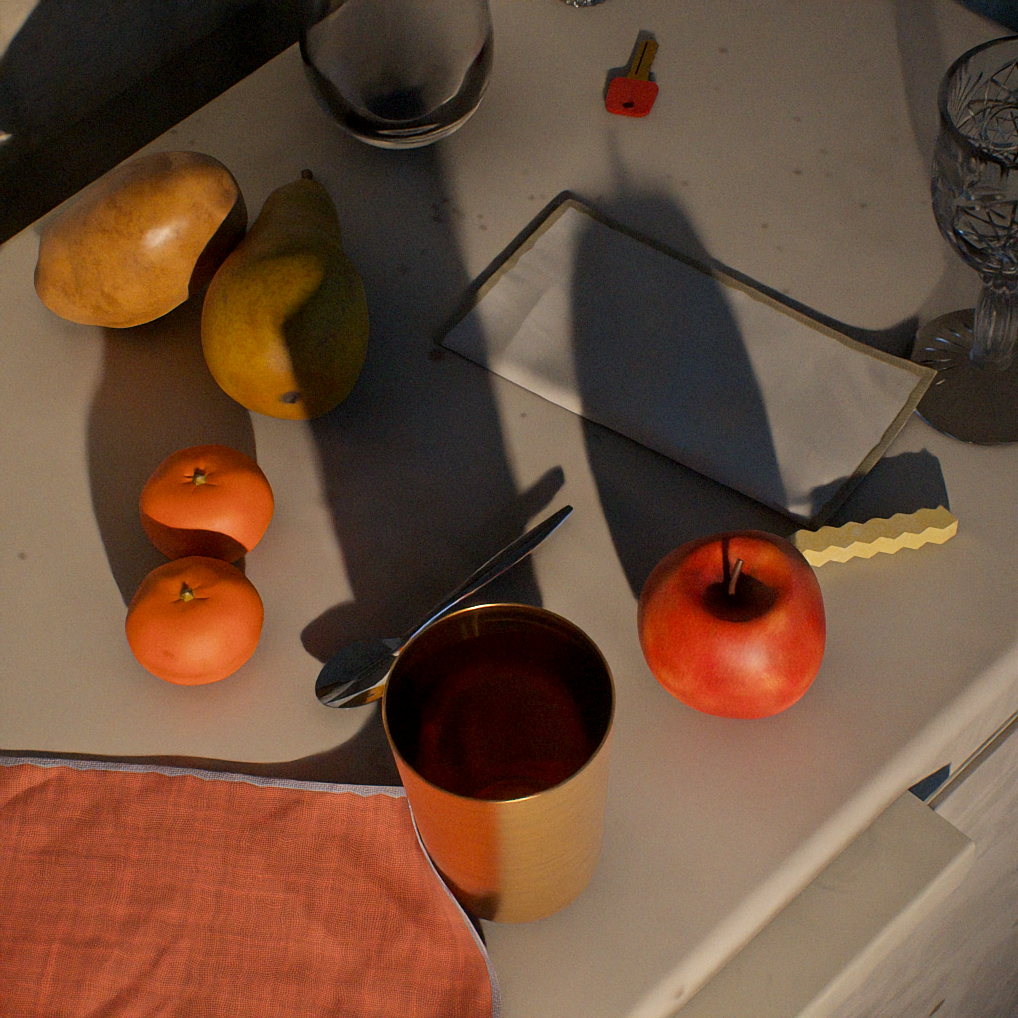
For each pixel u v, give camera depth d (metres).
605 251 1.054
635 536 0.964
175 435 1.009
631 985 0.847
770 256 1.049
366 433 1.003
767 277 1.042
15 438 1.013
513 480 0.984
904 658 0.922
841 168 1.079
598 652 0.795
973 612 0.933
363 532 0.973
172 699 0.930
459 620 0.811
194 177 0.985
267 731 0.919
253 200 1.088
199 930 0.869
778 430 0.988
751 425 0.990
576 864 0.827
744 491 0.967
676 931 0.859
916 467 0.976
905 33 1.128
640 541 0.962
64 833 0.896
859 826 0.888
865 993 1.039
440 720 0.844
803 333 1.019
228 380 0.970
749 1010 0.852
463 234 1.068
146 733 0.922
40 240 1.081
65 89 1.161
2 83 1.131
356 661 0.931
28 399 1.025
